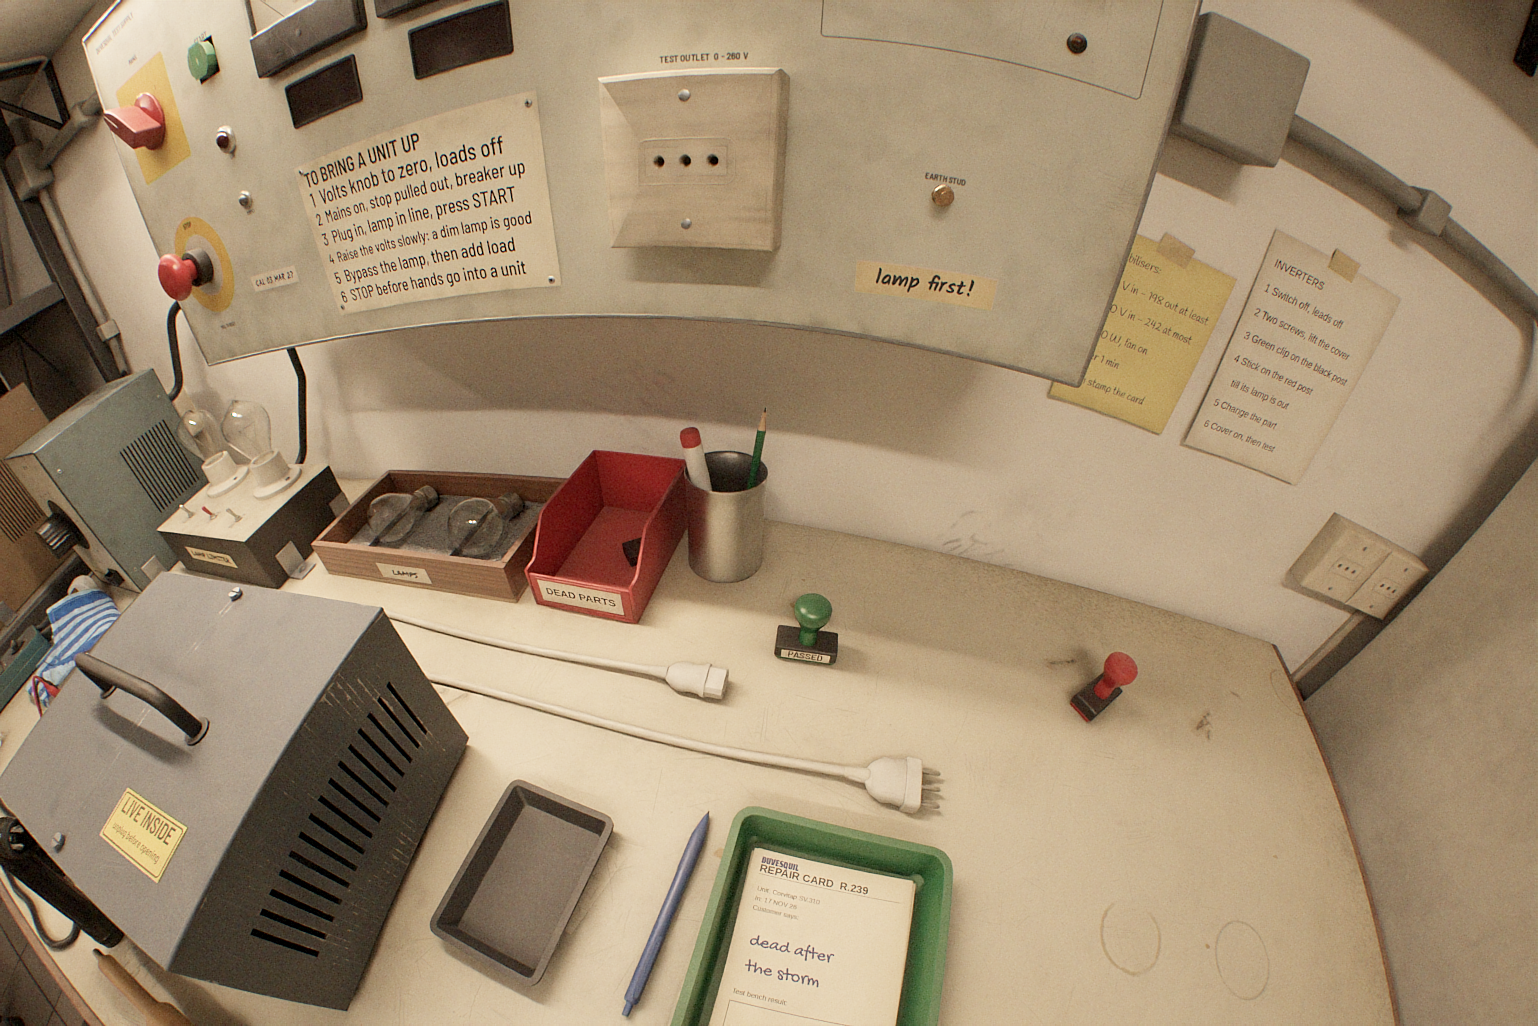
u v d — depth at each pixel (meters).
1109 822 0.341
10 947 0.754
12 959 0.736
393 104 0.174
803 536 0.538
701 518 0.441
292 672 0.230
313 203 0.220
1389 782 0.326
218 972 0.159
